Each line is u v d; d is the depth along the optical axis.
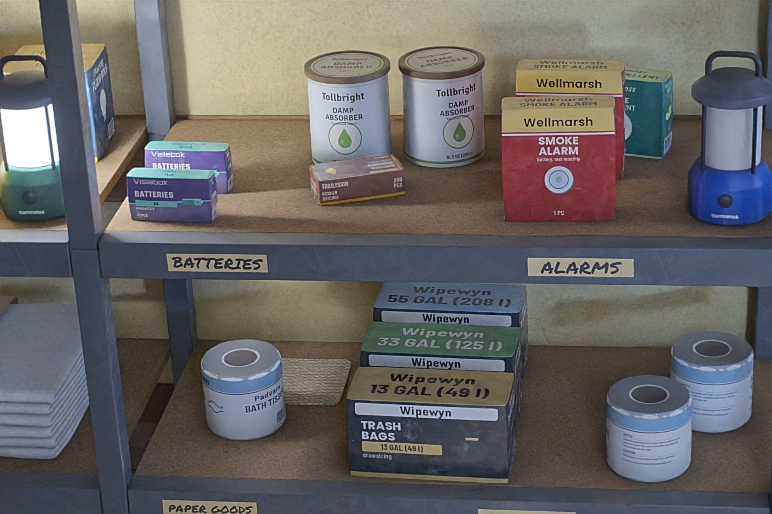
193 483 2.503
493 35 2.647
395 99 2.706
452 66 2.488
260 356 2.602
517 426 2.600
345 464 2.529
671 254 2.253
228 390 2.563
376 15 2.657
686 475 2.462
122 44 2.726
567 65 2.421
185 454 2.573
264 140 2.647
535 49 2.647
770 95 2.248
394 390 2.466
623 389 2.470
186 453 2.576
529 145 2.299
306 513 2.475
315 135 2.527
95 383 2.435
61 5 2.223
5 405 2.559
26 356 2.643
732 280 2.257
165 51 2.679
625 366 2.744
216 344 2.872
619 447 2.447
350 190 2.419
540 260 2.279
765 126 2.594
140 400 2.720
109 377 2.428
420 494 2.451
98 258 2.360
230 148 2.625
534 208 2.333
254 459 2.552
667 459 2.435
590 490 2.440
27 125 2.375
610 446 2.466
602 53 2.637
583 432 2.576
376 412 2.452
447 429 2.443
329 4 2.660
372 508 2.459
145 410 2.975
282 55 2.701
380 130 2.516
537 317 2.822
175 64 2.728
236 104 2.742
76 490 2.508
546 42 2.641
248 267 2.335
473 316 2.672
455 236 2.313
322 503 2.466
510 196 2.330
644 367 2.738
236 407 2.573
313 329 2.881
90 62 2.574
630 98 2.492
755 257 2.241
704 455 2.506
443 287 2.744
